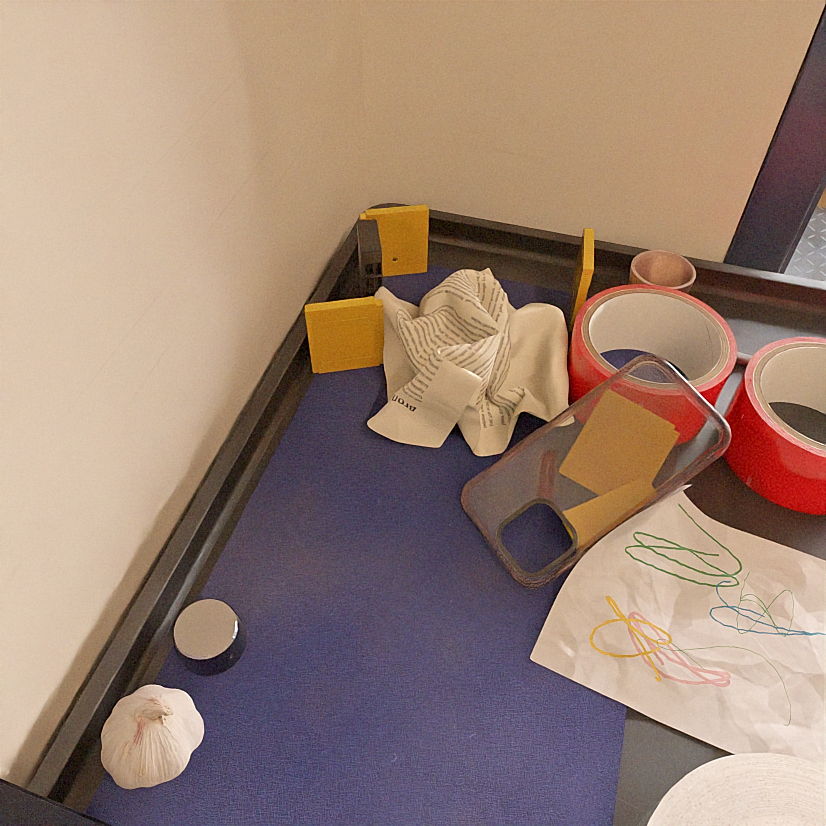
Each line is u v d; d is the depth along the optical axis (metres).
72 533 0.413
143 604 0.455
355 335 0.580
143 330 0.435
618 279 0.683
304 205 0.625
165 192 0.425
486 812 0.403
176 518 0.530
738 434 0.533
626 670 0.452
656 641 0.465
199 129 0.444
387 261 0.667
